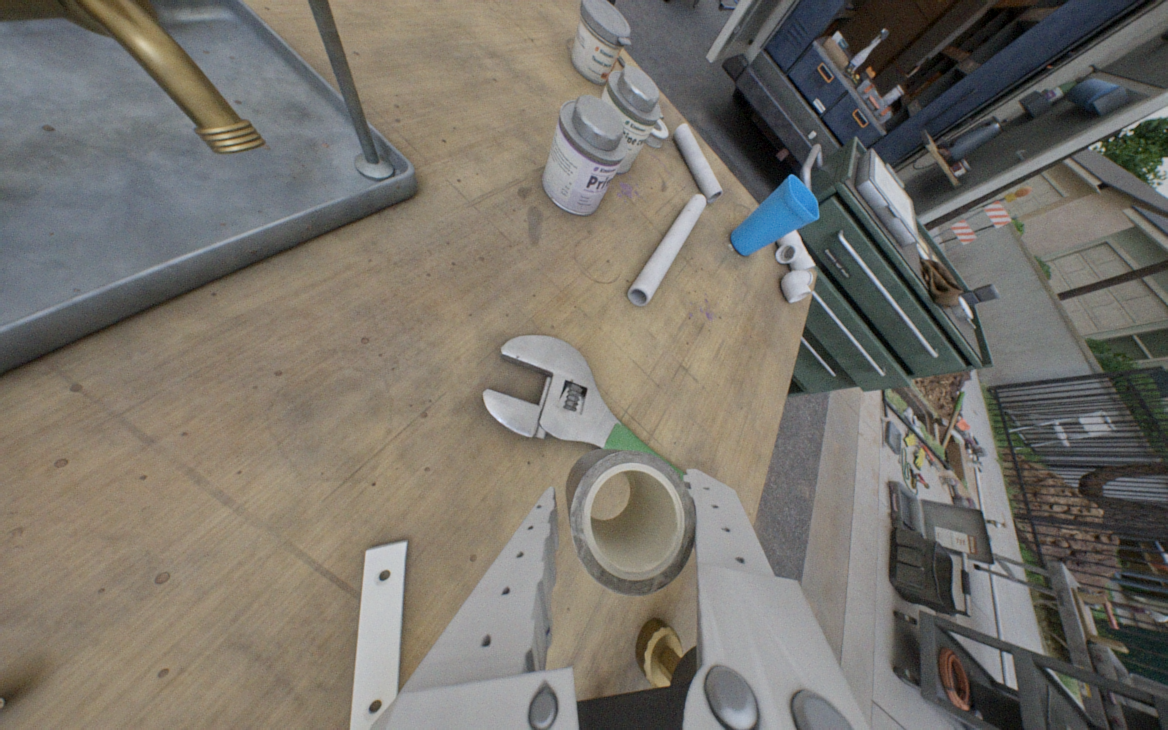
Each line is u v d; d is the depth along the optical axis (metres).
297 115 0.201
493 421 0.200
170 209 0.155
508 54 0.334
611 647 0.189
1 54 0.142
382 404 0.175
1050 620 2.548
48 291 0.127
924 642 1.434
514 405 0.194
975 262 5.657
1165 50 1.138
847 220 0.725
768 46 2.198
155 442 0.130
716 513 0.076
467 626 0.051
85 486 0.118
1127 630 2.190
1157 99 1.035
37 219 0.131
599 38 0.348
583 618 0.187
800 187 0.363
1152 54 1.175
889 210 0.711
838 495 1.751
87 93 0.153
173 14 0.183
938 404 2.939
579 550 0.067
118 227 0.143
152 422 0.132
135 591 0.115
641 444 0.232
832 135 2.347
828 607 1.427
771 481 1.518
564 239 0.282
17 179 0.132
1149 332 6.587
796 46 2.114
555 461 0.211
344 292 0.184
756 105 2.305
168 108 0.168
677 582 0.223
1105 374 3.271
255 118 0.188
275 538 0.138
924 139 1.605
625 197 0.346
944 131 1.995
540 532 0.076
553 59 0.371
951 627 1.405
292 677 0.127
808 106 2.288
